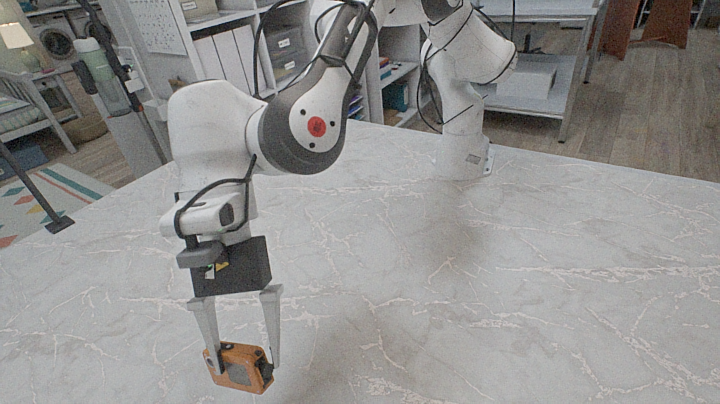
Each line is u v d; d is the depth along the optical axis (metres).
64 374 0.686
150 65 1.614
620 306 0.682
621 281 0.727
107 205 1.165
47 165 3.147
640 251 0.785
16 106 2.976
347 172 1.179
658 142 2.439
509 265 0.791
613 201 0.928
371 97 2.549
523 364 0.612
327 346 0.677
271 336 0.471
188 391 0.634
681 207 0.884
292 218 1.008
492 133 2.786
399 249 0.866
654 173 1.011
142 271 0.896
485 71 0.863
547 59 3.362
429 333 0.677
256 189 1.151
